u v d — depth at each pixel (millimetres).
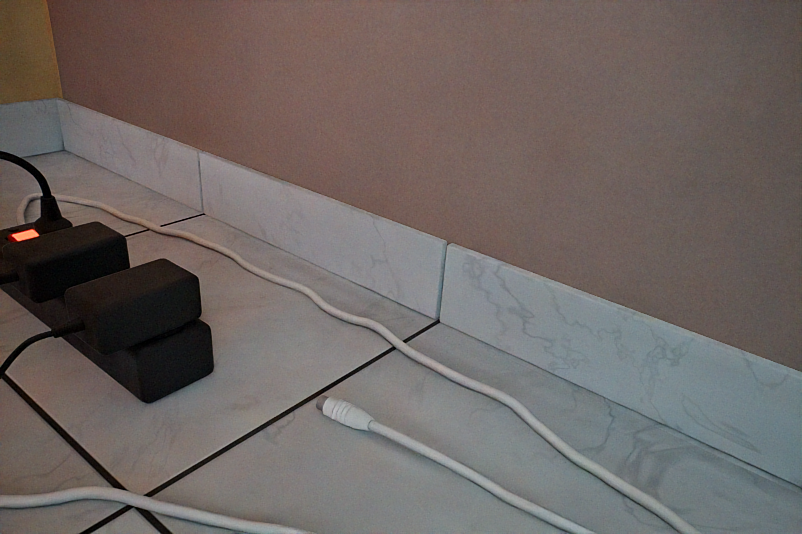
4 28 783
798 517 361
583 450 400
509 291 471
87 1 738
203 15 612
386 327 517
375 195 540
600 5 376
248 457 377
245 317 517
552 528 343
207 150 676
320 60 533
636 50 371
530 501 351
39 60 824
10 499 330
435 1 446
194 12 620
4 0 774
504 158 449
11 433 383
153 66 693
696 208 377
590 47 388
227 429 397
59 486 349
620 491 366
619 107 387
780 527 353
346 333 505
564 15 392
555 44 401
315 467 373
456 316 512
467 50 442
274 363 463
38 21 809
